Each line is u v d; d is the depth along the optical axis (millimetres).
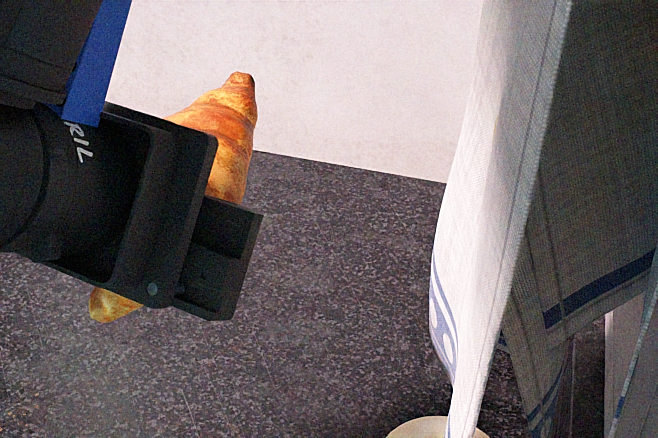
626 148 349
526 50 255
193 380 640
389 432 616
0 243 344
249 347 668
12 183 327
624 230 369
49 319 677
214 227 406
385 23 925
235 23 957
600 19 321
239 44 969
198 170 381
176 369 647
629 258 379
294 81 979
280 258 748
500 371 666
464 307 372
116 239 393
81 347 657
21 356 646
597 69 329
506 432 622
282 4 936
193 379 641
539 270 356
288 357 663
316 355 667
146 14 972
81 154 361
